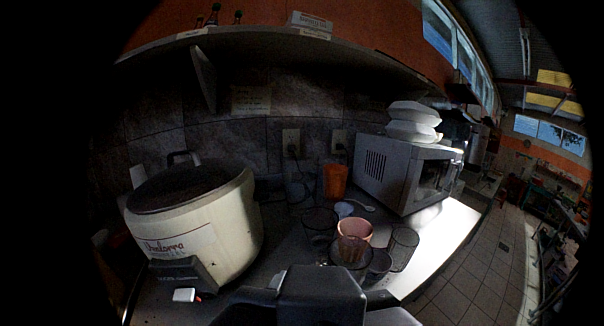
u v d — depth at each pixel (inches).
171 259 4.87
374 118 29.53
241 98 17.41
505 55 33.26
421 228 17.93
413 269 11.97
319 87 22.16
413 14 21.01
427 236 16.38
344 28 18.50
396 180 19.61
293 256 13.05
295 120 22.84
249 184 10.42
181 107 12.96
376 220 19.51
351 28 18.92
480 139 31.63
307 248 14.24
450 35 44.29
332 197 23.51
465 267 44.06
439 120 18.86
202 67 9.06
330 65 17.84
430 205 23.93
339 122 26.51
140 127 9.50
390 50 24.02
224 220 7.65
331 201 23.57
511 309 19.15
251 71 16.30
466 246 55.41
